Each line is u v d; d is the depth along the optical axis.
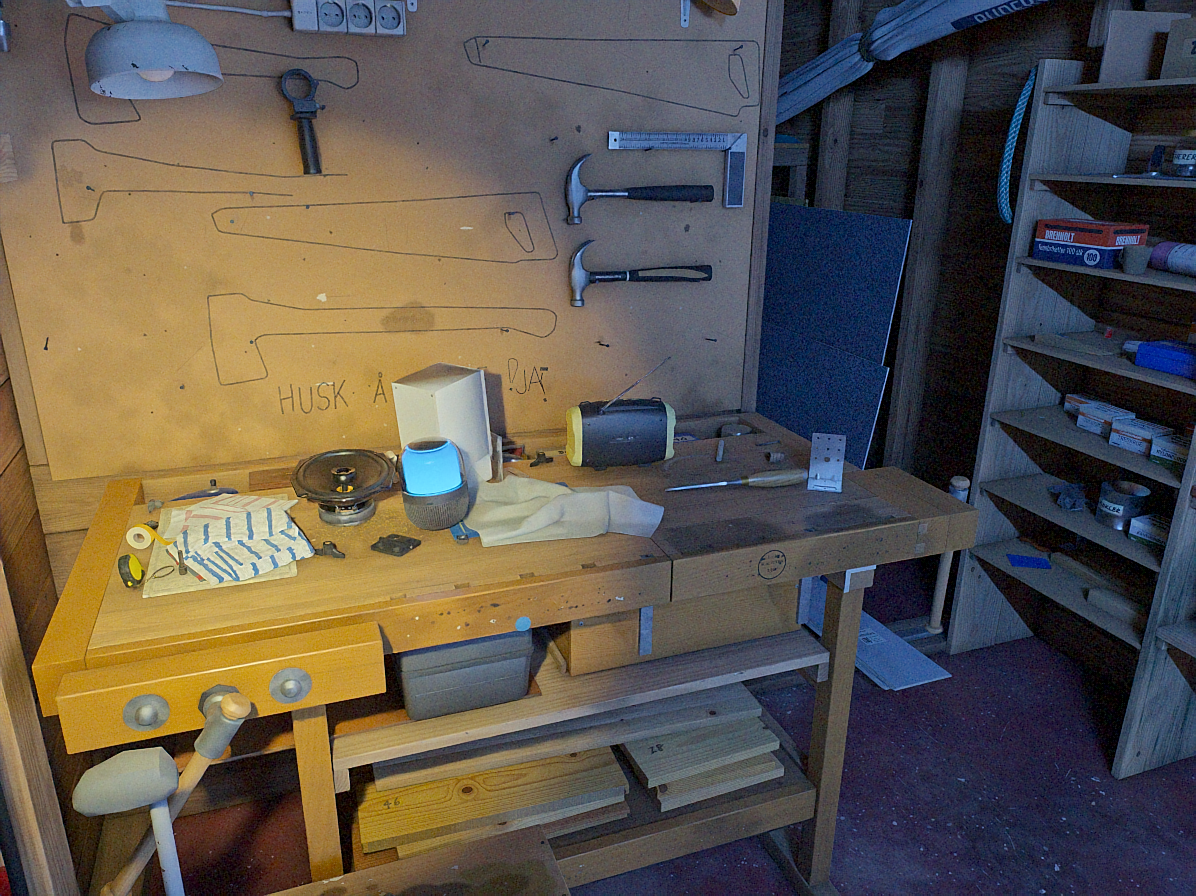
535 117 1.707
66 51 1.416
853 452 2.833
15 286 1.491
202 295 1.597
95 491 1.648
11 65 1.397
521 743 1.615
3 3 1.370
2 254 1.481
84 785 0.743
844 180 3.453
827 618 1.542
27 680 1.135
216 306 1.611
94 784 0.743
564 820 1.524
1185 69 1.818
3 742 1.062
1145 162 2.179
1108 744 2.186
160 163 1.510
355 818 1.554
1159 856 1.843
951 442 3.062
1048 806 1.979
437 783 1.548
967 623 2.544
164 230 1.544
